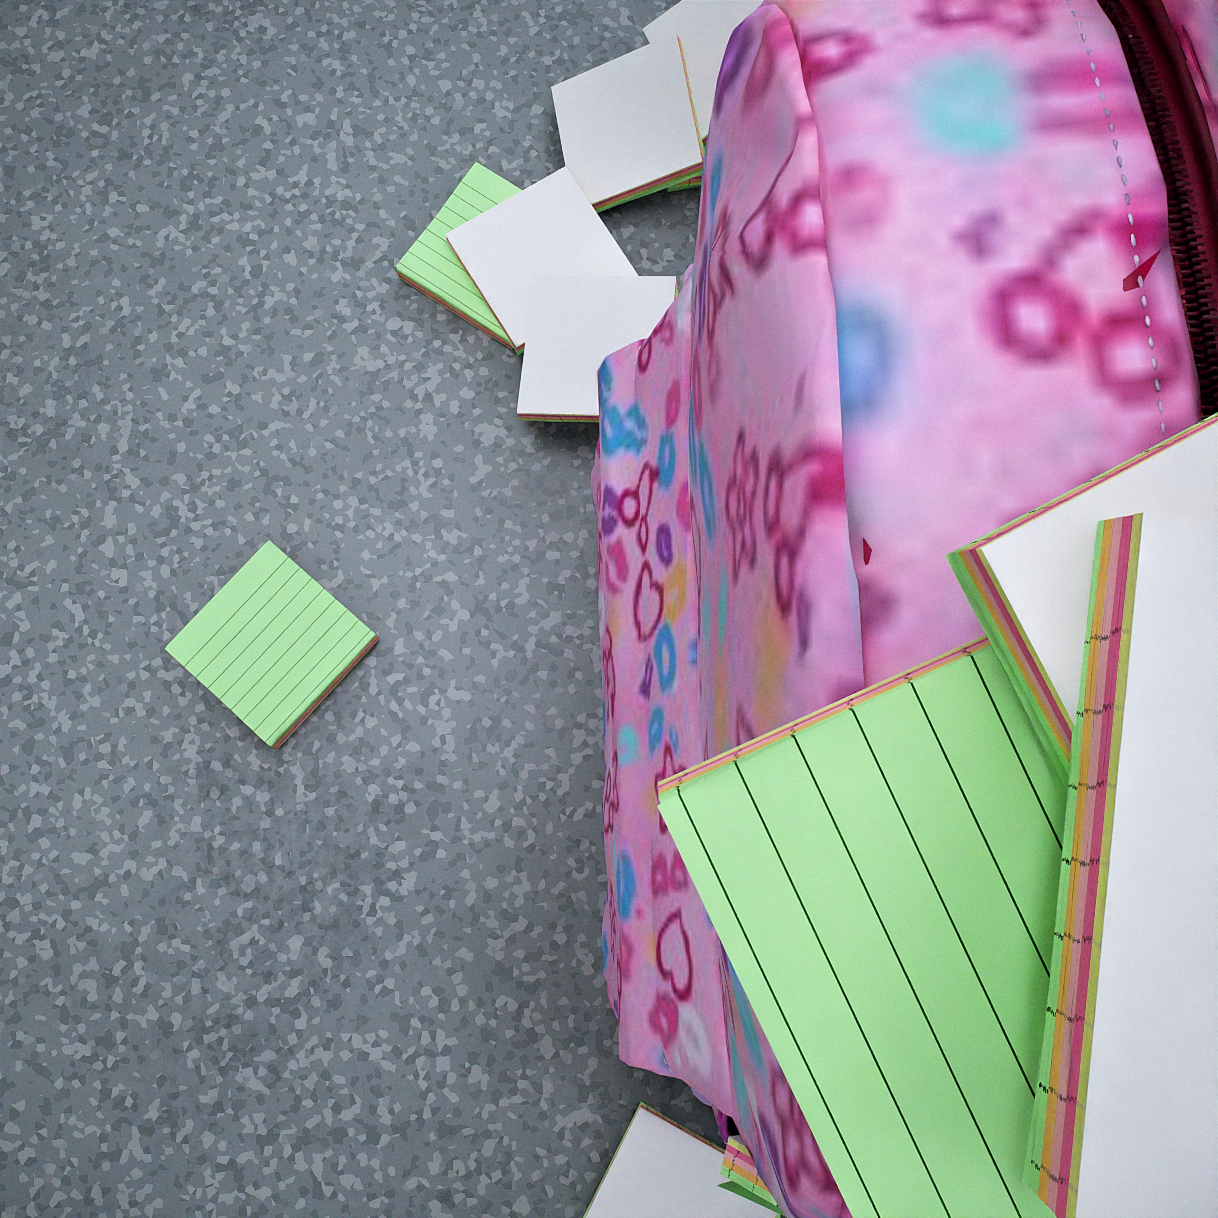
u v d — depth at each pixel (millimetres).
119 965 562
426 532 607
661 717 388
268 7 670
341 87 660
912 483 176
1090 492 134
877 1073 150
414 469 614
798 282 194
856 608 177
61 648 593
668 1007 374
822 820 150
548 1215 541
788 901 149
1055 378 177
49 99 657
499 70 663
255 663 582
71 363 625
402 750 584
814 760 149
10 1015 557
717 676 256
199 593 600
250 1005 559
